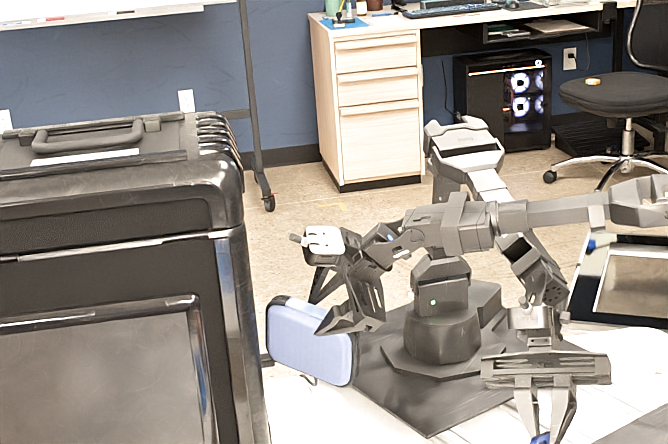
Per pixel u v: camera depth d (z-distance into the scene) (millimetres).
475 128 1422
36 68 4587
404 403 1516
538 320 1049
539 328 1101
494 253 3695
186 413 1123
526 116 5009
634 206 1071
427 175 4652
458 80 4820
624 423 1483
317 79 4693
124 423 1115
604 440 1383
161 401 1114
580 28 4456
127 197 1178
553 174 4393
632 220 1080
